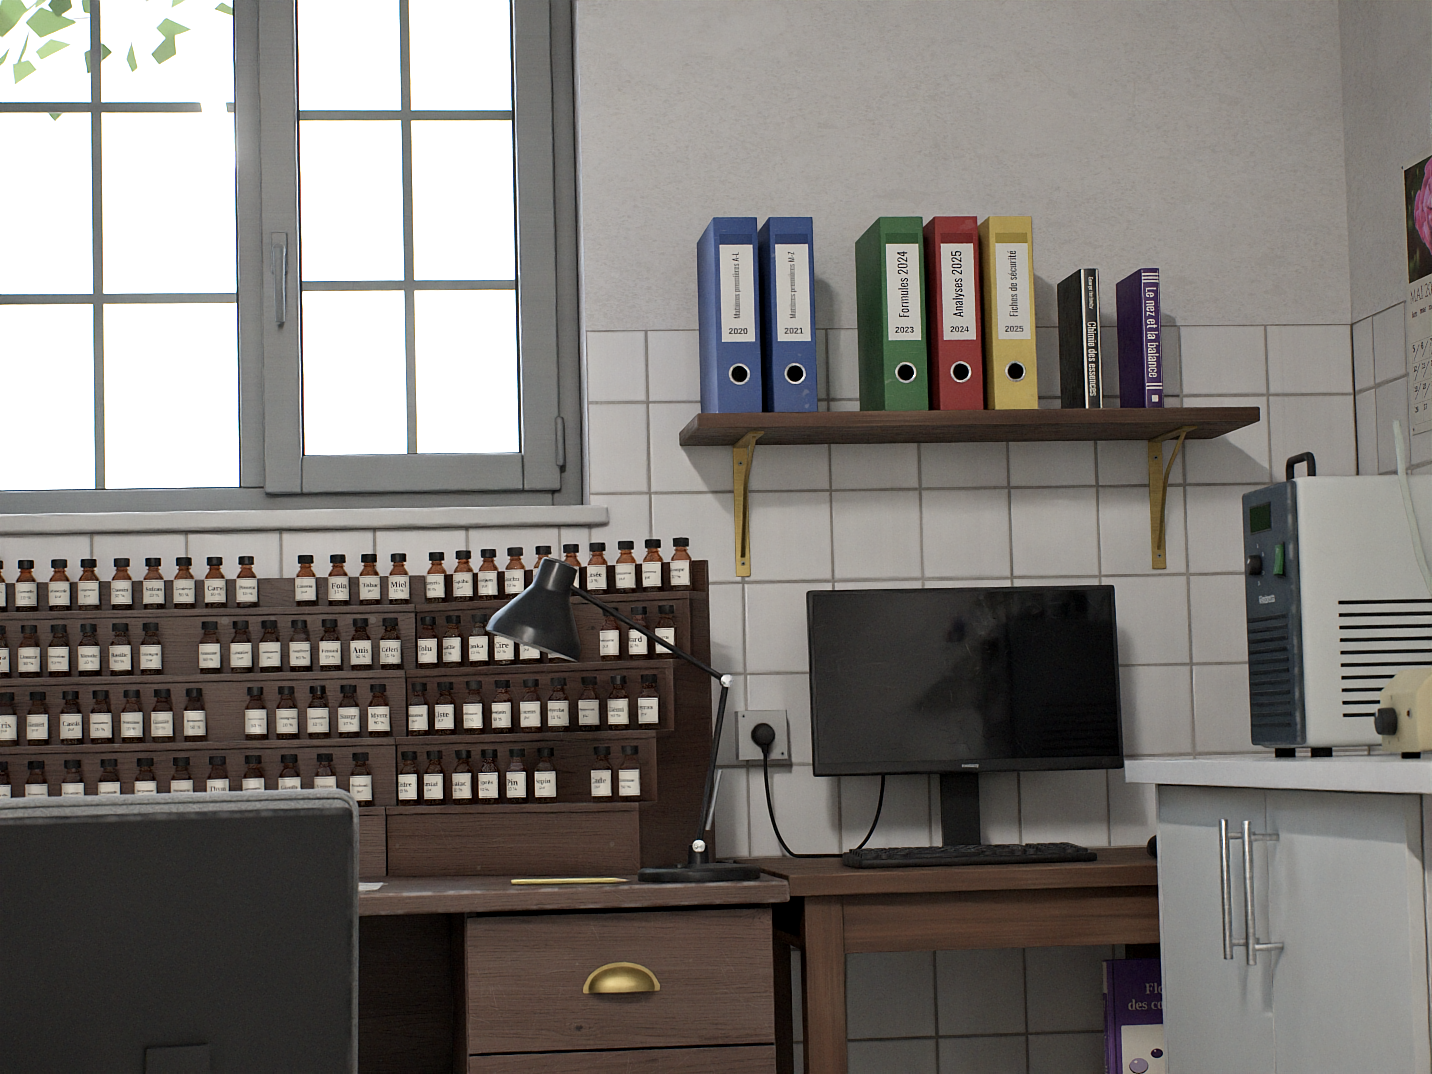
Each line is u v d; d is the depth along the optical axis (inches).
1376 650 147.26
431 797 173.48
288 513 184.92
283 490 190.01
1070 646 183.92
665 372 189.39
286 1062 128.27
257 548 185.52
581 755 171.72
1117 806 190.71
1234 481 193.25
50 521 183.18
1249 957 134.86
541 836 169.80
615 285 189.42
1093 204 193.51
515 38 194.02
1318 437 194.12
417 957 182.28
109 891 125.33
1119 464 192.43
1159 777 149.98
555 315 192.94
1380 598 147.51
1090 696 183.61
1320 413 194.25
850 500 190.16
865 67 192.41
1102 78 194.23
